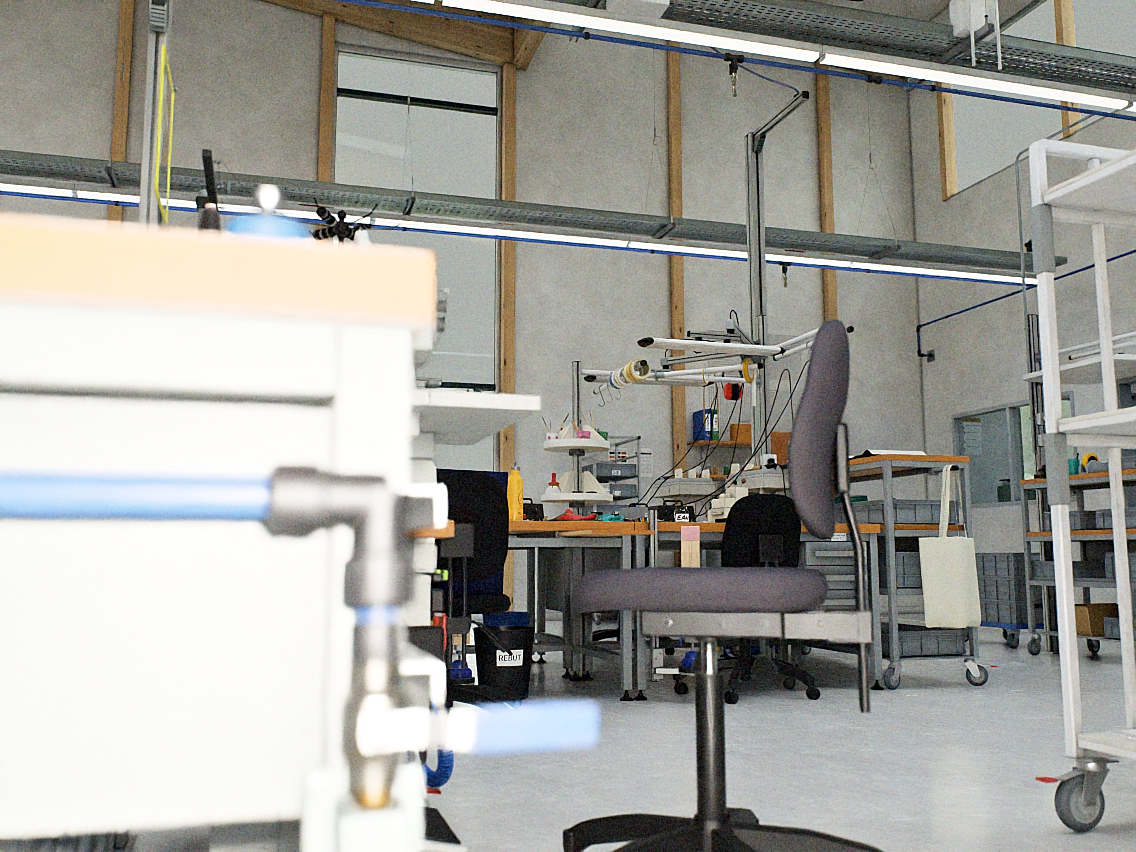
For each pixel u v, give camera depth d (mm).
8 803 533
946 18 11154
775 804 2523
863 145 11509
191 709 563
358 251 561
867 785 2731
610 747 3278
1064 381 6547
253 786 568
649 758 3099
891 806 2501
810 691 4355
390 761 489
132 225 9146
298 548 590
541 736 482
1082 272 9156
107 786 547
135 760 552
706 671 1759
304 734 579
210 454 583
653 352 10453
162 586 567
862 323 11215
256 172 9521
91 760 546
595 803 2535
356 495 496
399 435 565
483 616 5611
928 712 4005
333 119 9845
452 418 1748
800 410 1601
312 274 552
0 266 508
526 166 10305
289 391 555
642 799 2576
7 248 510
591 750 3228
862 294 11261
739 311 10796
